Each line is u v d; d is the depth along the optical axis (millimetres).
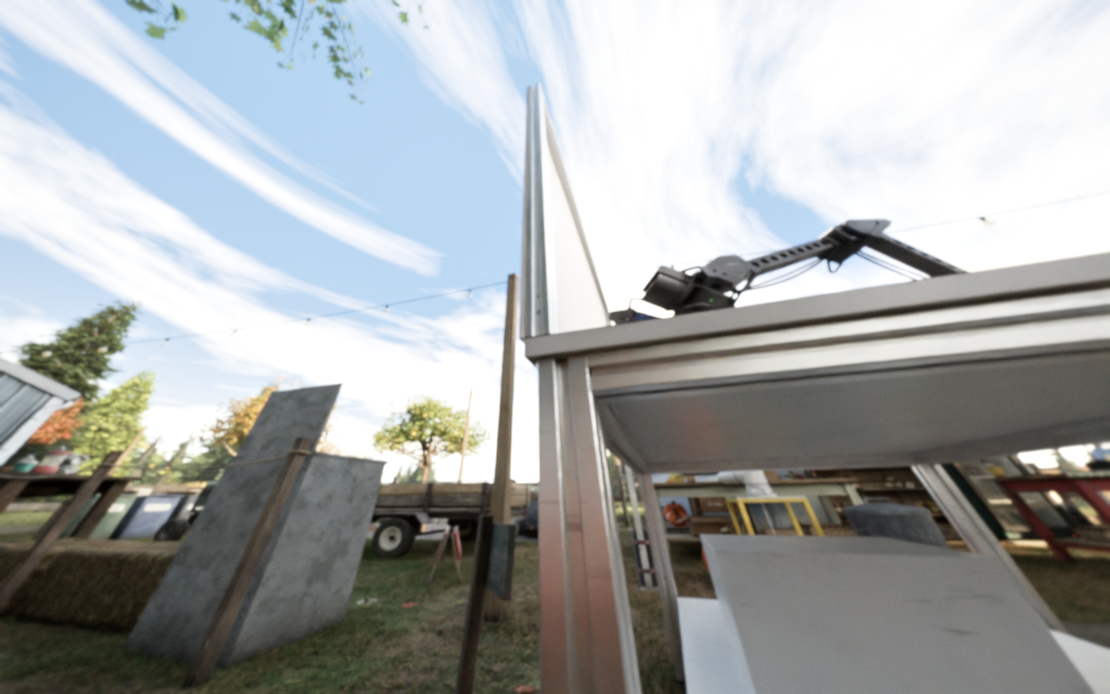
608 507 238
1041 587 1806
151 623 1228
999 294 227
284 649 1158
